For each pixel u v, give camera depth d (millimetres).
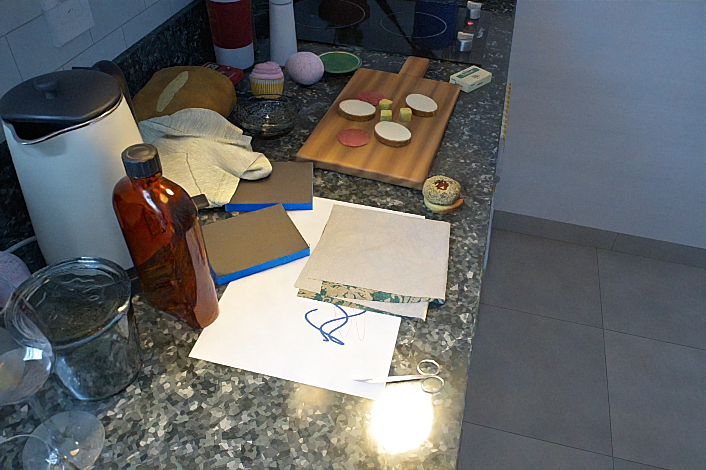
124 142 574
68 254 605
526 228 2101
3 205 702
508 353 1709
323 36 1197
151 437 520
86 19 788
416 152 853
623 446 1491
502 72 1106
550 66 1680
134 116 713
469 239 737
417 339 614
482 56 1147
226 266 668
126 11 885
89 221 582
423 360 591
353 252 706
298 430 530
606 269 1992
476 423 1532
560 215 2025
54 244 601
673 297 1900
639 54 1589
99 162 556
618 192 1901
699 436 1517
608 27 1564
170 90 838
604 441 1501
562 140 1829
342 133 883
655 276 1973
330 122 911
